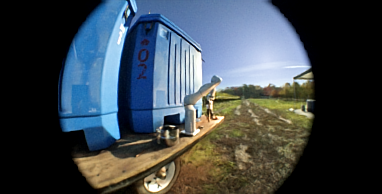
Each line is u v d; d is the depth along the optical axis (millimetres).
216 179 744
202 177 806
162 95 832
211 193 570
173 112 960
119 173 249
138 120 729
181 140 650
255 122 2699
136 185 394
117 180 217
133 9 524
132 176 274
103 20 312
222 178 748
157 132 568
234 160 1032
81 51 259
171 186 645
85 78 306
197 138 724
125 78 809
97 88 368
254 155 1026
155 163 381
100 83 381
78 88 276
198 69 1400
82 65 281
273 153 906
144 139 632
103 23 320
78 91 276
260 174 639
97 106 368
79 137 410
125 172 265
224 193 543
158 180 600
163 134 556
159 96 804
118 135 551
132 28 785
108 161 299
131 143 540
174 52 953
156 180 579
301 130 1173
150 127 747
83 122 297
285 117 2562
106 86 432
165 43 839
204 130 855
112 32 390
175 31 951
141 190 411
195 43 1317
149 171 347
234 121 3190
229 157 1132
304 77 2953
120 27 456
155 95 768
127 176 256
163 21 772
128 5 454
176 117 1076
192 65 1257
